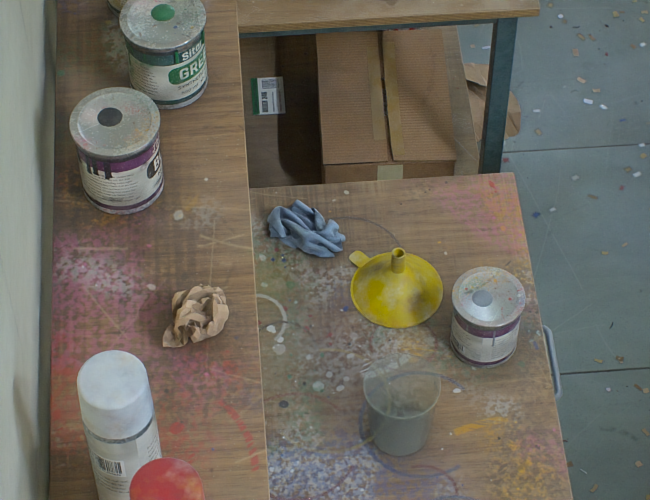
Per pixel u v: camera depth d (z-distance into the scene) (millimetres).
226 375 1855
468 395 2412
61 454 1800
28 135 1928
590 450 3348
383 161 3362
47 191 2084
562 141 3802
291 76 3704
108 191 1951
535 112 3851
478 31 3996
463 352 2426
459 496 2319
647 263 3607
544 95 3880
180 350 1874
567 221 3673
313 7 2933
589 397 3418
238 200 1993
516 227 2582
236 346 1876
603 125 3828
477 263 2544
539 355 2449
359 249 2561
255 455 1797
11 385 1663
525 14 2937
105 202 1969
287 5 2936
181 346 1877
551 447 2362
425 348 2458
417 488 2327
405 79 3483
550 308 3543
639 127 3823
